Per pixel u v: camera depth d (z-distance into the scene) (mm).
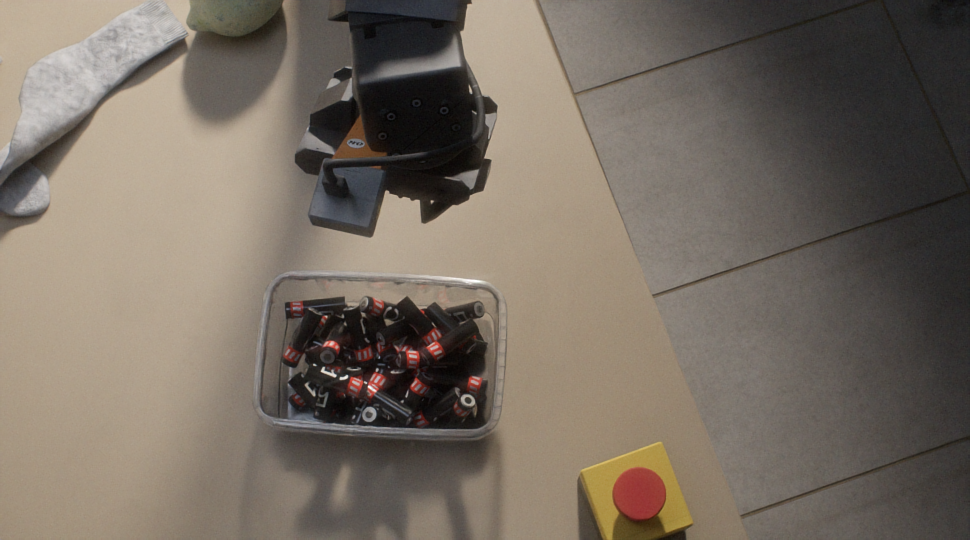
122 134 1174
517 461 1090
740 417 1877
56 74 1170
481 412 1101
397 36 744
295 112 1178
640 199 1969
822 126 1998
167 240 1146
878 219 1957
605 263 1136
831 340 1907
